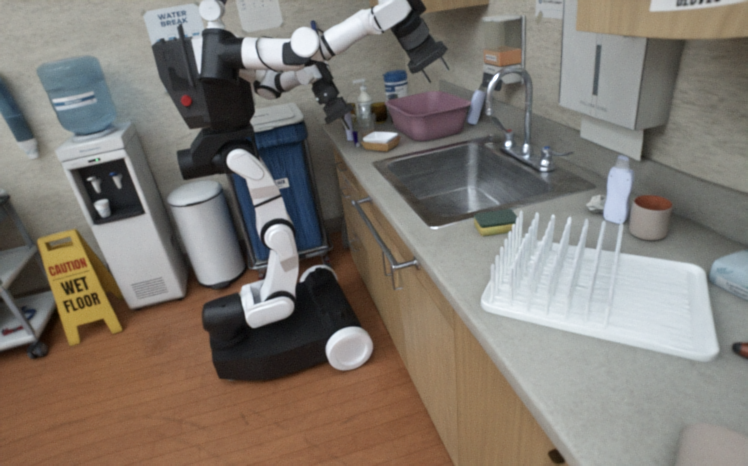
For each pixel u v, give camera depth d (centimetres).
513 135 150.5
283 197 240.0
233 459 162.4
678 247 93.6
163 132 249.6
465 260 100.3
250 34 239.2
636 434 58.9
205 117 149.7
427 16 221.0
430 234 112.2
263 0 233.5
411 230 115.2
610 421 61.0
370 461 155.2
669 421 60.0
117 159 222.2
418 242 109.6
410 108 196.8
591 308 80.3
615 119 107.1
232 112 151.1
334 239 295.4
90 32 219.3
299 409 179.0
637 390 64.7
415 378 165.0
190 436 173.6
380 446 159.9
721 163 94.2
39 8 210.4
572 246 96.9
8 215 229.2
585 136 127.8
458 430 126.0
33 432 185.4
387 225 148.8
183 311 247.3
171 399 191.8
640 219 95.8
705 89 93.7
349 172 194.6
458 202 162.0
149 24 224.6
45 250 220.7
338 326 189.3
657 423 59.9
